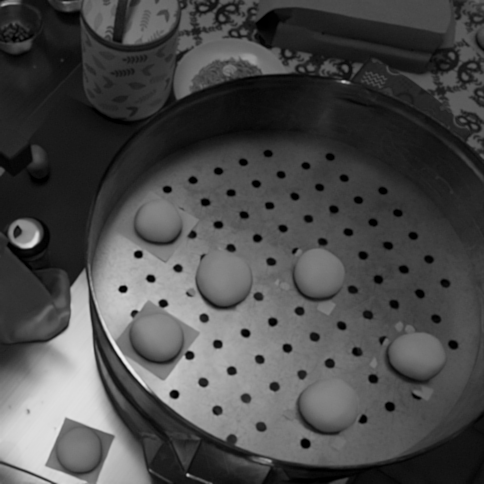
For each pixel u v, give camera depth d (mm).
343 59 956
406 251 680
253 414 617
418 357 608
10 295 741
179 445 583
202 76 923
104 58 798
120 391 640
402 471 1559
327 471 527
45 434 758
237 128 723
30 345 796
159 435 637
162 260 672
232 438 723
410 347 612
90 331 804
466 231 672
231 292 635
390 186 708
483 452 1578
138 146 646
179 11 787
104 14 773
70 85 935
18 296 753
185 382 627
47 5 987
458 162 642
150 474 744
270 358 637
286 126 725
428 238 686
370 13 885
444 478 1555
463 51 966
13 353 792
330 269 639
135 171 686
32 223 727
